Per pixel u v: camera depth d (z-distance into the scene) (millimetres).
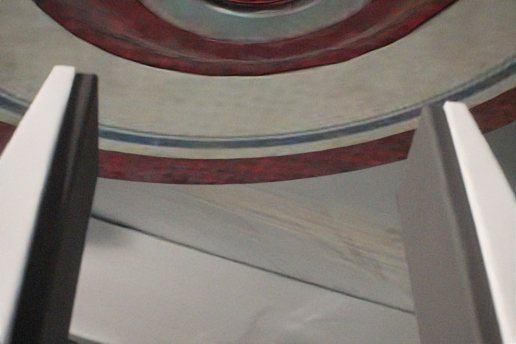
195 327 290
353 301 300
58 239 56
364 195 232
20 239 54
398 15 119
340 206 242
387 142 161
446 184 65
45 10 117
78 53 127
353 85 141
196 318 292
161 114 145
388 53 133
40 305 52
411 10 120
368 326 297
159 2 110
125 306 291
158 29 115
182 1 110
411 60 135
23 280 53
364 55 133
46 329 52
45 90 67
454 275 60
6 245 54
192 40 118
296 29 117
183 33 116
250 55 122
